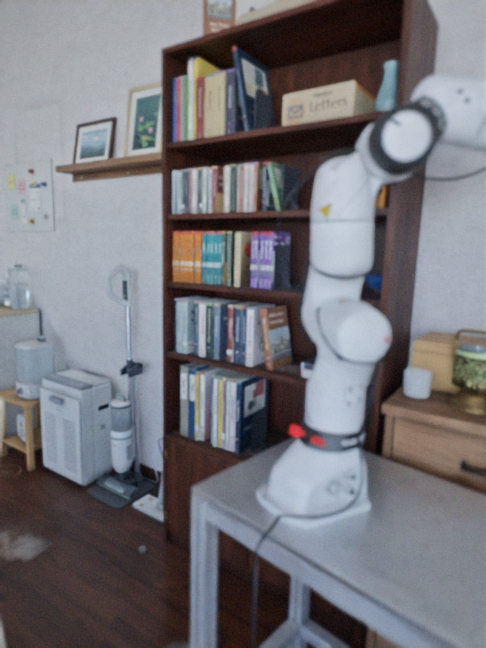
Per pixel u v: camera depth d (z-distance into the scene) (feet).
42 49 7.430
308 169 4.966
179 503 5.465
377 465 3.236
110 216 7.002
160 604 4.714
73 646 4.197
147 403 7.067
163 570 5.208
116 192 6.855
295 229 5.150
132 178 6.622
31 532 5.827
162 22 5.936
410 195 3.929
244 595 4.865
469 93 2.292
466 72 4.045
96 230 7.236
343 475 2.659
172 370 5.403
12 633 4.319
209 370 5.249
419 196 4.206
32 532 5.827
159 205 6.384
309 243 5.073
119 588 4.918
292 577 3.959
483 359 3.228
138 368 6.743
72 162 7.112
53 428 7.110
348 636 4.383
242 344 4.778
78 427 6.714
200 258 4.910
